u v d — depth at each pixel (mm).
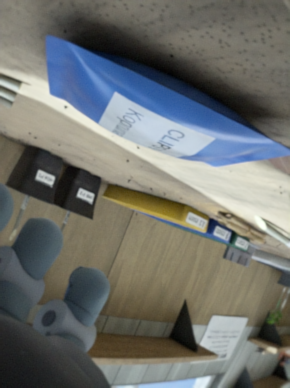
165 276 1145
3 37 173
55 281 876
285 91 128
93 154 490
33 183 643
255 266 1538
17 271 151
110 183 831
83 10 123
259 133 155
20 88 276
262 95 141
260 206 390
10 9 134
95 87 144
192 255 1215
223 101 164
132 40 138
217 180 347
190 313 1280
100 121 177
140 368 1161
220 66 132
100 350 848
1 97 322
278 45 100
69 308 165
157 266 1111
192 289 1256
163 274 1136
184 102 140
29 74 230
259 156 175
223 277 1376
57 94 203
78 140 425
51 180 672
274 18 87
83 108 175
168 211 672
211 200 491
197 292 1280
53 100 280
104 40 146
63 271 887
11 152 742
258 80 130
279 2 77
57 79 175
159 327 1179
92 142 404
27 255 157
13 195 764
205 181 376
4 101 327
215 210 577
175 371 1308
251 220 530
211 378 1629
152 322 1149
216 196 441
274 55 107
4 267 147
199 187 427
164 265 1131
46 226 167
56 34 153
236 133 147
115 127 174
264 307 1714
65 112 307
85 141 414
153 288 1119
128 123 160
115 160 470
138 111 147
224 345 1509
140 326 1114
